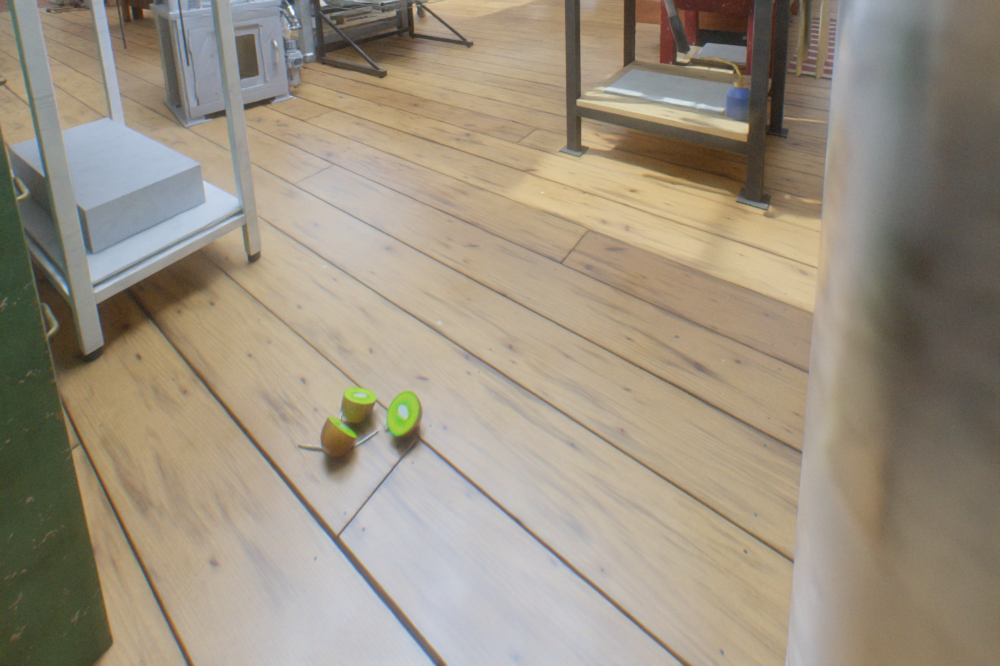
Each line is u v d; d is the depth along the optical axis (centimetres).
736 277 105.2
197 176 113.0
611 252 114.4
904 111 16.9
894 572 18.7
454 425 75.8
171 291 106.2
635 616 54.3
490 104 212.1
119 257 95.9
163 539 62.5
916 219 16.8
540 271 108.8
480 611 55.1
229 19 106.5
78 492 49.9
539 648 52.1
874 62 18.0
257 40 214.7
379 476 69.0
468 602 55.8
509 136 179.3
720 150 163.3
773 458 69.8
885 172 17.7
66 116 213.4
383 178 151.8
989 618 16.4
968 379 16.1
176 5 192.0
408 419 73.6
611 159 159.4
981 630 16.7
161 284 108.4
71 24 444.9
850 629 20.7
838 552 21.1
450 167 157.4
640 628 53.9
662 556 59.4
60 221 83.9
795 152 160.3
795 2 383.5
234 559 60.3
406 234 123.5
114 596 57.3
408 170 156.3
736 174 147.6
